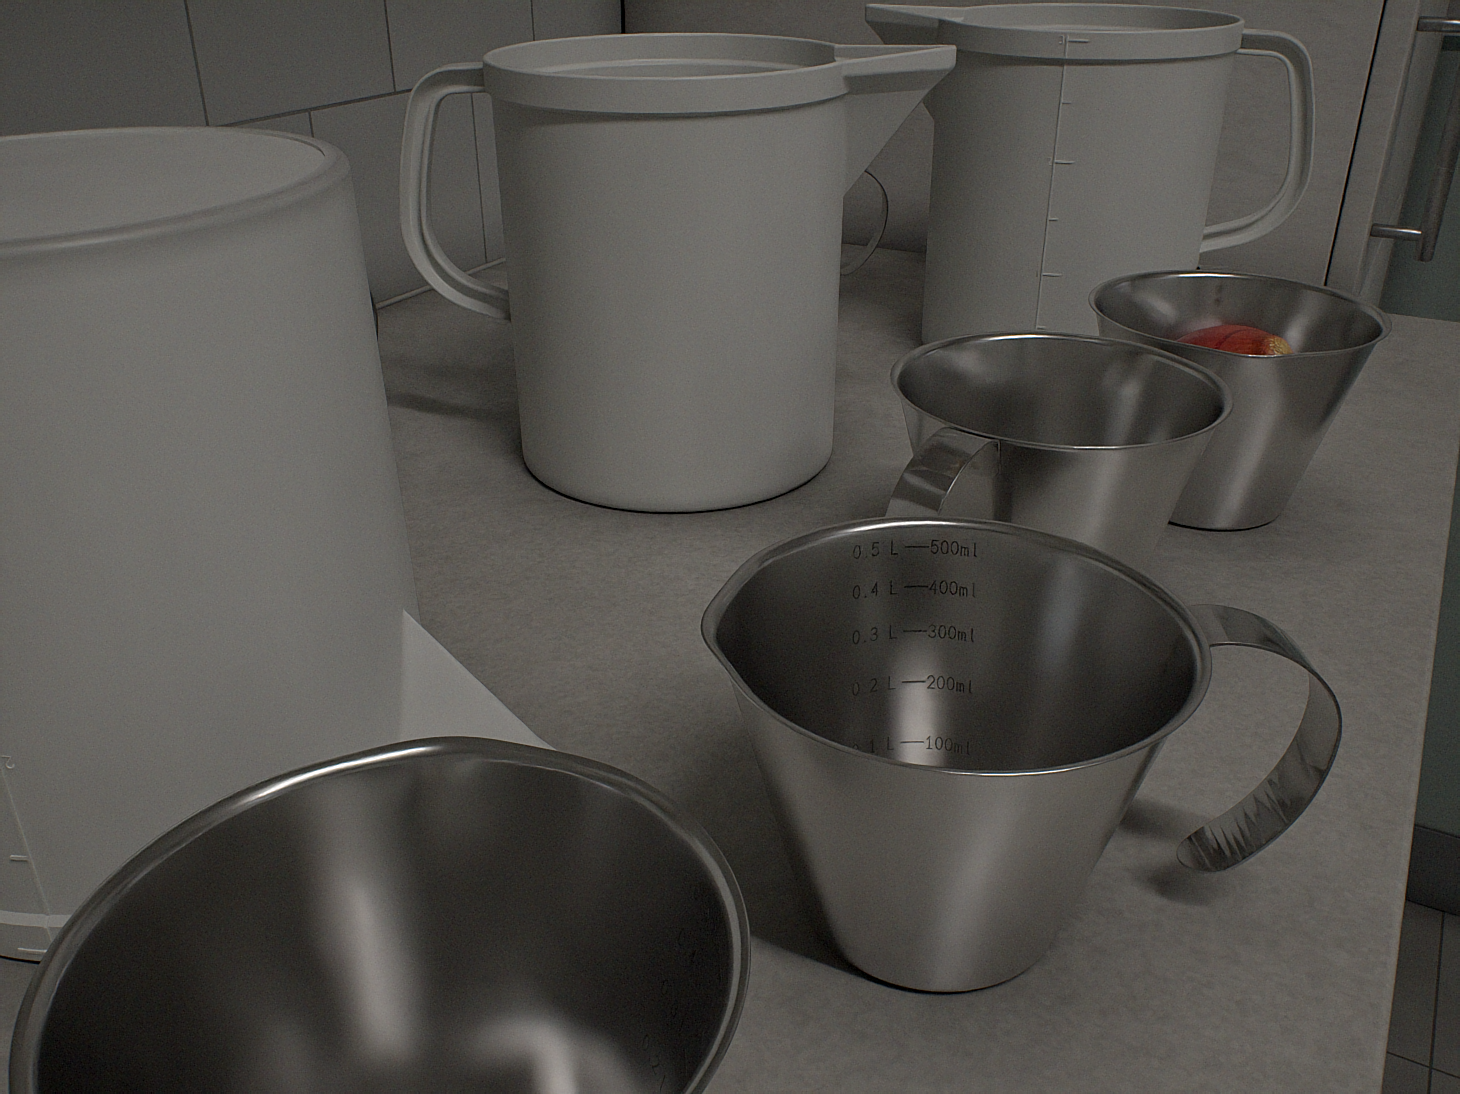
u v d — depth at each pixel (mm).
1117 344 505
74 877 323
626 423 552
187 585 302
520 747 269
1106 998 323
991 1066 305
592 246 521
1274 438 519
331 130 783
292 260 301
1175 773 404
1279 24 801
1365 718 430
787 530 556
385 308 849
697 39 622
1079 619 350
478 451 635
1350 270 838
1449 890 1618
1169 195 665
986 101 663
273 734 330
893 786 272
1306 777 330
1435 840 1601
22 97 612
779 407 564
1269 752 414
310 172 322
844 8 930
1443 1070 1418
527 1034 282
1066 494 426
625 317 530
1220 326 545
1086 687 348
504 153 539
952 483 403
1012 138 659
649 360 537
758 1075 303
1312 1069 304
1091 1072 303
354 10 778
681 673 457
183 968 245
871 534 363
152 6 661
